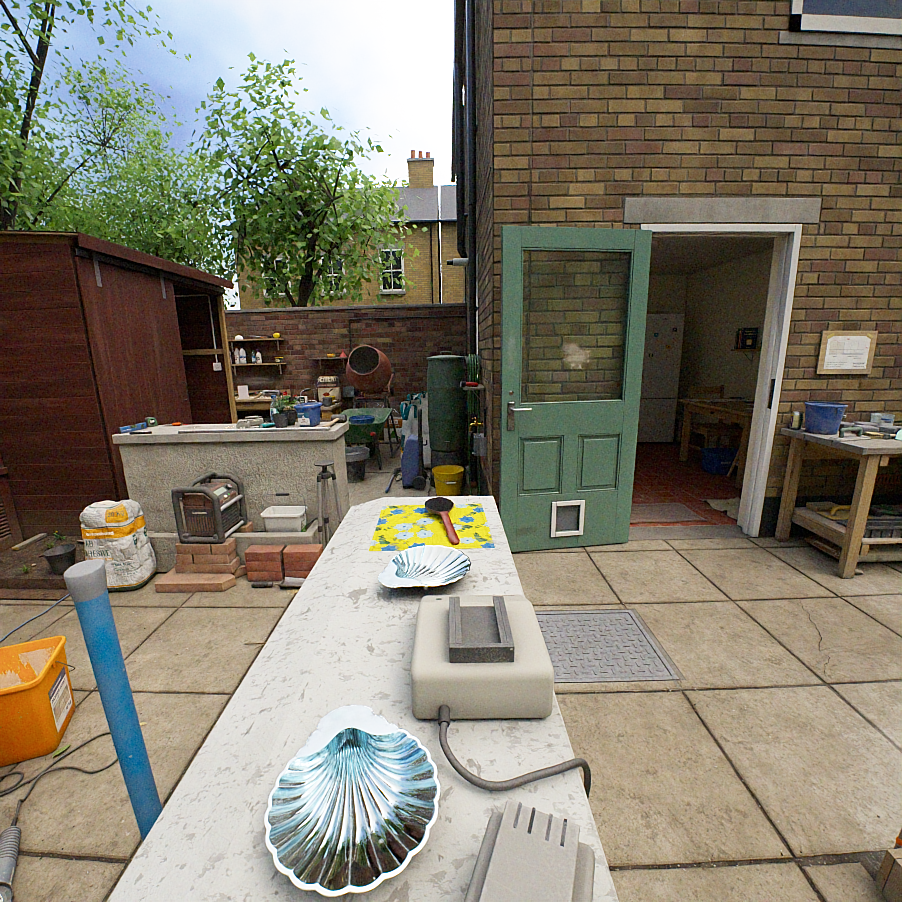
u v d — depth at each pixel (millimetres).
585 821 340
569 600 2283
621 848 1113
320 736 392
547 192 2500
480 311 3654
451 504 1010
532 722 438
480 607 523
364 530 942
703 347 5696
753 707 1549
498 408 2795
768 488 2894
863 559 2527
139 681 1743
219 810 359
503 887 247
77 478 2997
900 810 1153
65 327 2758
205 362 4711
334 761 383
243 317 6297
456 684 426
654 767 1339
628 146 2437
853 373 2695
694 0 2261
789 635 1938
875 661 1741
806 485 2885
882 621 1999
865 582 2342
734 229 2524
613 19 2292
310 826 328
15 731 1337
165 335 3527
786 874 1027
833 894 975
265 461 2765
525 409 2569
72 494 3025
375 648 556
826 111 2372
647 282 2552
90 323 2757
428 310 6248
